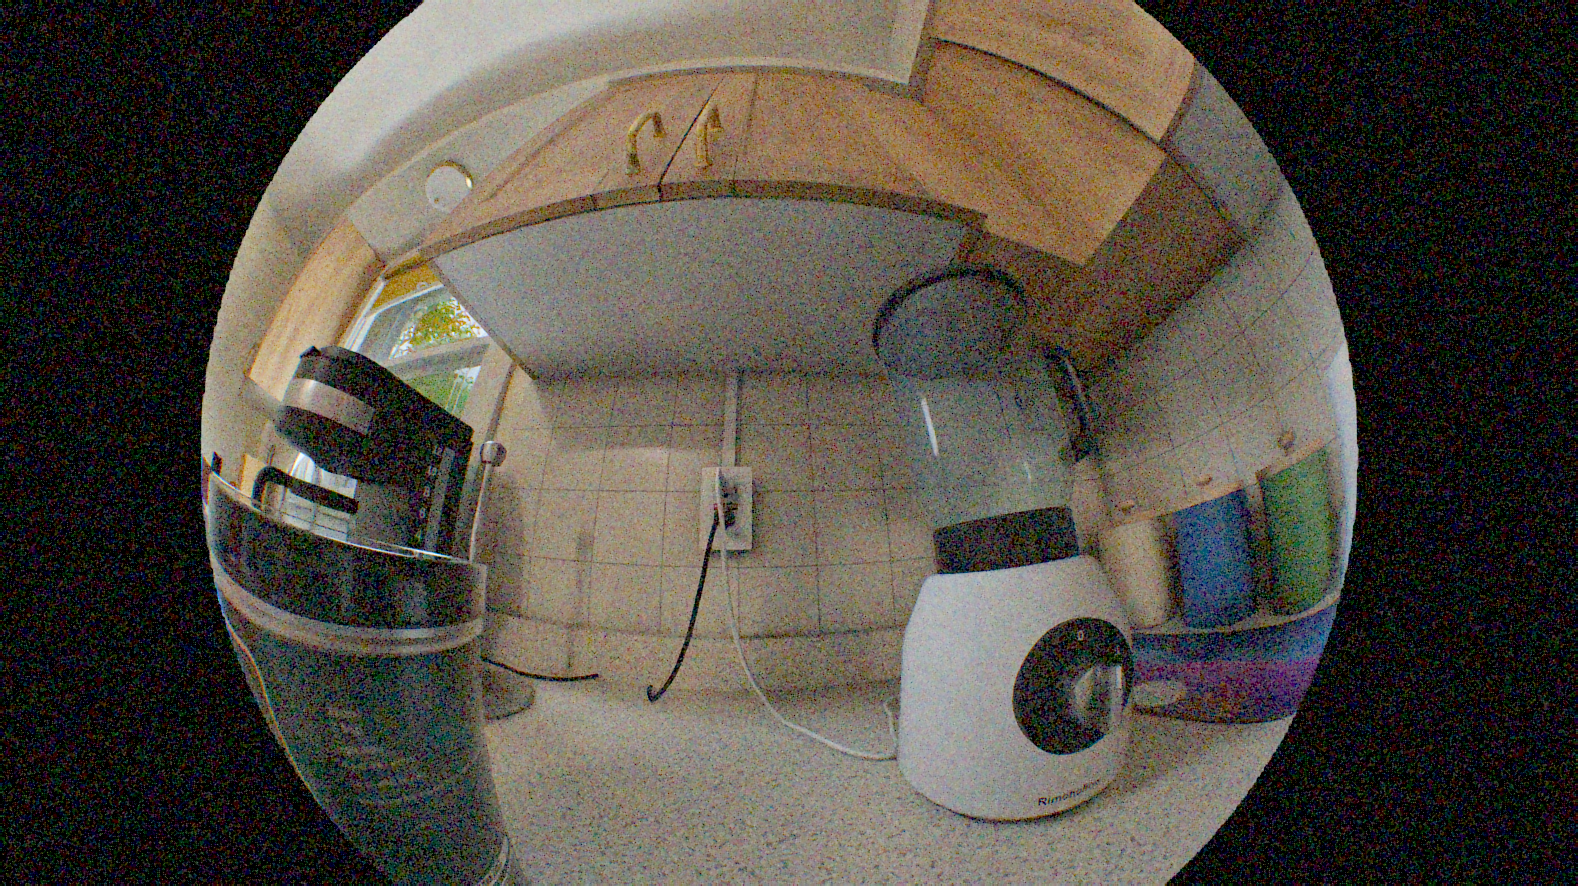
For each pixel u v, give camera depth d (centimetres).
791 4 40.1
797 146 28.7
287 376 32.8
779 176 24.8
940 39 35.3
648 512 44.7
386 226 55.8
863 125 35.6
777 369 54.1
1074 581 13.0
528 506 43.6
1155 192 15.4
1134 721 11.7
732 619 31.0
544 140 32.3
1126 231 21.9
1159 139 9.7
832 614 41.2
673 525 44.3
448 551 31.9
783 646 38.1
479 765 5.1
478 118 51.2
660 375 52.8
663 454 47.9
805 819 12.6
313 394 13.3
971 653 13.8
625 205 25.5
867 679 36.9
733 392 51.4
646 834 10.3
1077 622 11.2
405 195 50.2
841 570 43.4
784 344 47.9
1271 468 11.1
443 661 5.2
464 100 41.6
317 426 13.8
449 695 5.0
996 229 28.5
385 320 71.3
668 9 38.2
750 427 50.2
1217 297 20.7
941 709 13.8
